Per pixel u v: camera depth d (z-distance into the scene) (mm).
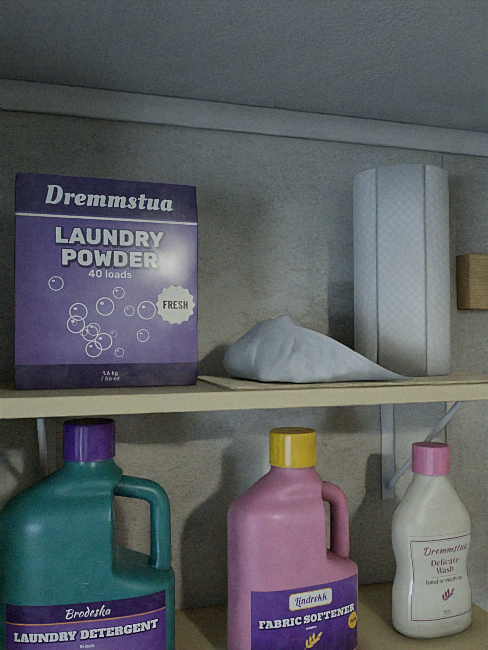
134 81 792
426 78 786
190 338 673
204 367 854
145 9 618
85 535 608
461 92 831
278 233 890
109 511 617
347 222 923
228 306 866
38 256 623
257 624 657
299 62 739
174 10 620
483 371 987
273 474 703
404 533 751
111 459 658
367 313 796
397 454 938
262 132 876
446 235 799
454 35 673
